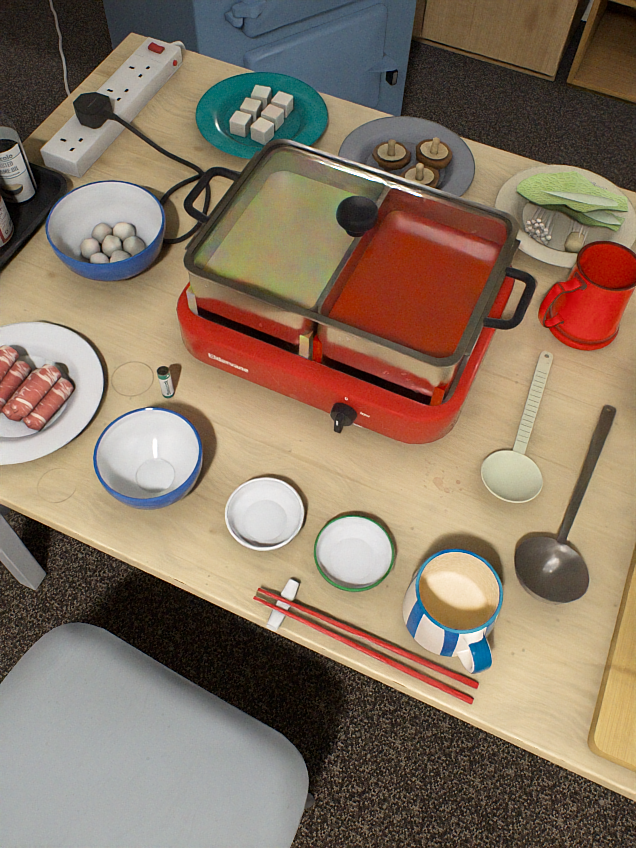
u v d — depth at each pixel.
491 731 0.774
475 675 0.787
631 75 2.390
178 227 1.088
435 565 0.808
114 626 1.546
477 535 0.865
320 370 0.884
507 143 2.303
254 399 0.947
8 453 0.882
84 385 0.932
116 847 0.969
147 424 0.885
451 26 2.386
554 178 1.089
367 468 0.904
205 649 1.527
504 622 0.816
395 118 1.193
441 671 0.781
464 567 0.809
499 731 0.762
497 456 0.899
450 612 0.814
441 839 1.370
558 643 0.806
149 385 0.954
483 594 0.817
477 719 0.766
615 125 2.358
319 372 0.883
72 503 0.871
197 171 1.131
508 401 0.956
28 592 1.576
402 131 1.182
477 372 0.918
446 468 0.906
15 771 1.006
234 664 1.514
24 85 2.378
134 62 1.224
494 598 0.782
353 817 1.384
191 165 1.139
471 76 2.459
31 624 1.543
